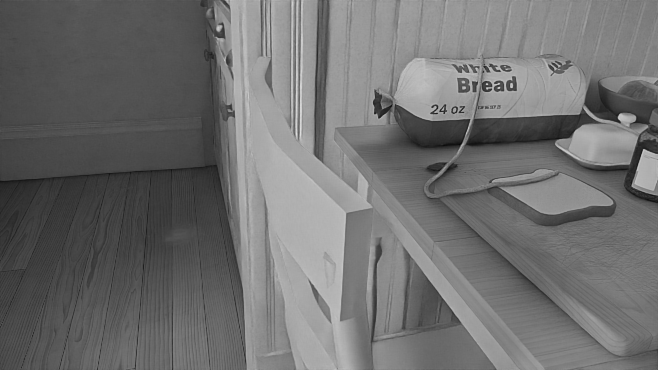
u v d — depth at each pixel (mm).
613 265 474
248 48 773
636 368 381
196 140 2478
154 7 2196
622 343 386
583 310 415
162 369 1345
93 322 1498
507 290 463
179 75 2344
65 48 2171
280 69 803
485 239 538
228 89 1509
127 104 2337
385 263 1046
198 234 1966
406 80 770
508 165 734
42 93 2221
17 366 1336
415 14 838
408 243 712
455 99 744
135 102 2343
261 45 778
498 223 539
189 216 2091
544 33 921
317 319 398
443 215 589
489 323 444
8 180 2320
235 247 1675
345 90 862
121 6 2161
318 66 831
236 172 1394
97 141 2353
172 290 1648
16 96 2198
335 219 271
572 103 796
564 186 599
